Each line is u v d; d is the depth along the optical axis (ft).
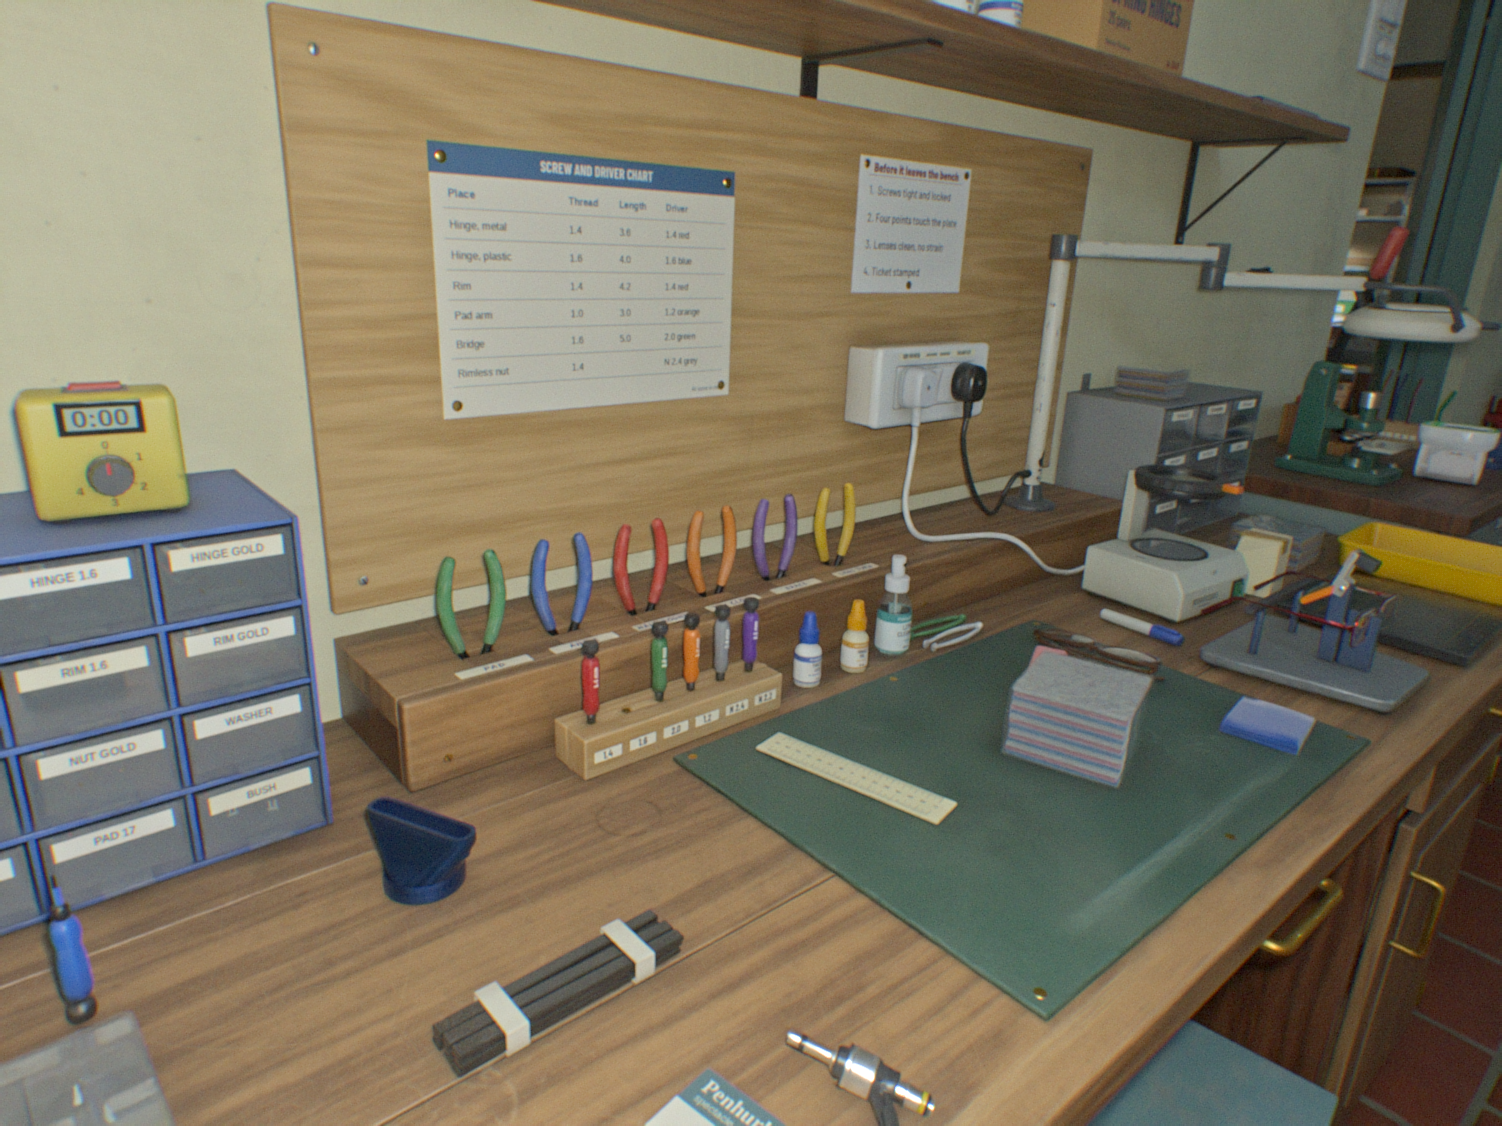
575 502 2.877
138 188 2.013
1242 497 5.231
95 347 2.036
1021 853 2.109
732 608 2.854
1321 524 4.951
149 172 2.018
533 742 2.458
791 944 1.828
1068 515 4.041
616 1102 1.478
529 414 2.699
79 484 1.787
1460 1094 4.746
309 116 2.146
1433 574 3.985
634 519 3.039
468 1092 1.485
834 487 3.619
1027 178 3.896
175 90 2.010
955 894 1.965
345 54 2.160
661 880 1.996
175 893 1.897
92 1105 1.437
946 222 3.639
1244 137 4.472
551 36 2.504
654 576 2.815
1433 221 8.909
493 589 2.461
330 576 2.453
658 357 2.934
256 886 1.927
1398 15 5.860
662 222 2.818
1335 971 3.782
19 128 1.864
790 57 3.022
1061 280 3.850
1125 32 3.211
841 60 2.969
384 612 2.618
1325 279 4.286
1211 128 4.220
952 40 2.686
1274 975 3.976
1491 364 9.706
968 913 1.910
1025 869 2.054
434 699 2.239
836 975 1.755
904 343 3.653
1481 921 6.024
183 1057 1.526
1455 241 8.786
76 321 2.003
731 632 2.828
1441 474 5.129
